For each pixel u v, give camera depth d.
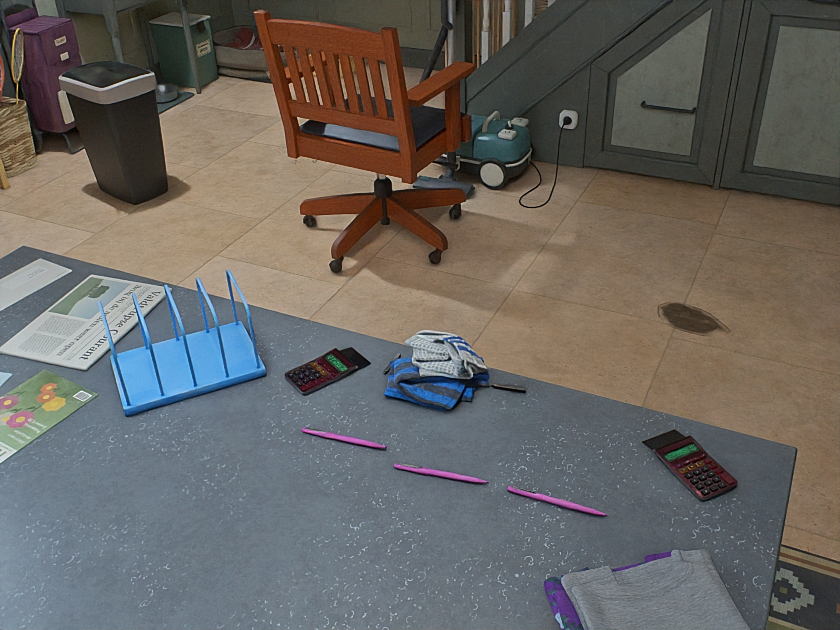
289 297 3.212
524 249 3.454
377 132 3.063
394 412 1.449
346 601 1.133
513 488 1.280
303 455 1.368
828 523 2.218
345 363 1.547
